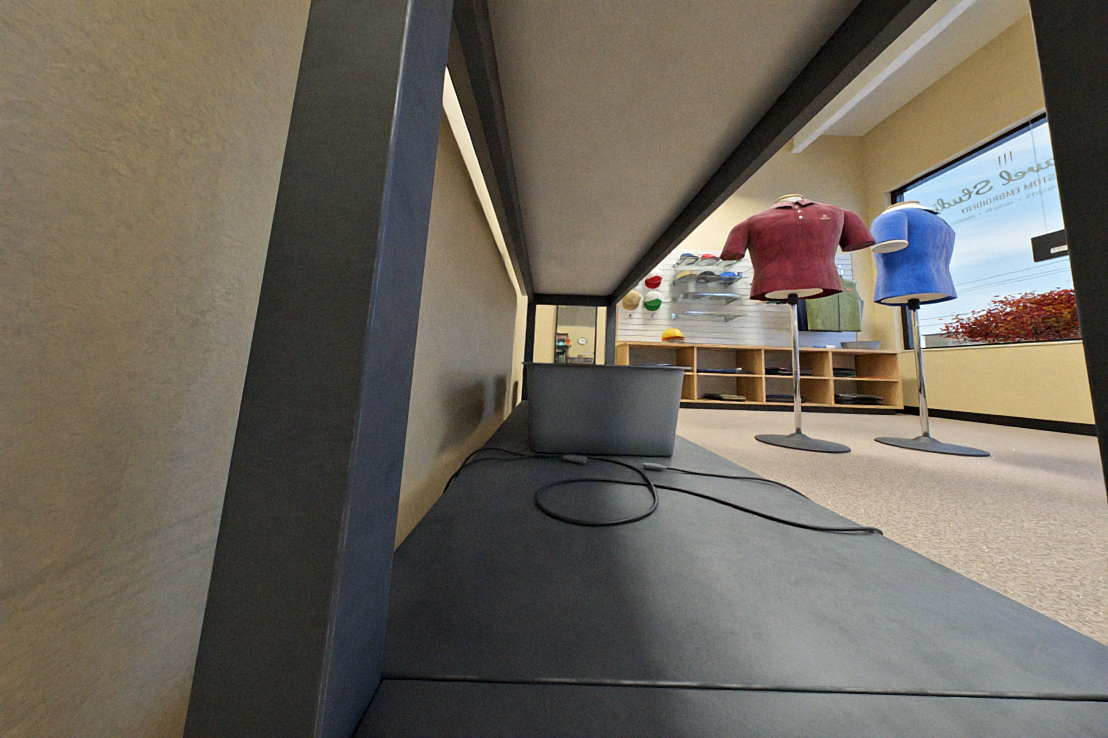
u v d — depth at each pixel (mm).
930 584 222
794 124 403
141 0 125
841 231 1442
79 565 117
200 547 158
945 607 200
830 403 2779
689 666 154
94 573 121
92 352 117
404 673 146
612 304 1503
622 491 378
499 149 467
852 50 321
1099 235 161
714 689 144
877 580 225
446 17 177
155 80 131
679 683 145
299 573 108
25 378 102
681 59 379
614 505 337
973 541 597
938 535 616
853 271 3333
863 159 3495
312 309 120
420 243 160
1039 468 1144
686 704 137
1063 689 148
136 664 135
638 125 482
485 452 533
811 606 197
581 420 539
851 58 321
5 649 101
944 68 2741
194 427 153
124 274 125
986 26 2409
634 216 762
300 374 117
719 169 571
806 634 175
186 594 153
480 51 323
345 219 125
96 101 115
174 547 147
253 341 119
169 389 142
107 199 119
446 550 244
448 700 135
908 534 616
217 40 153
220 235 160
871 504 760
